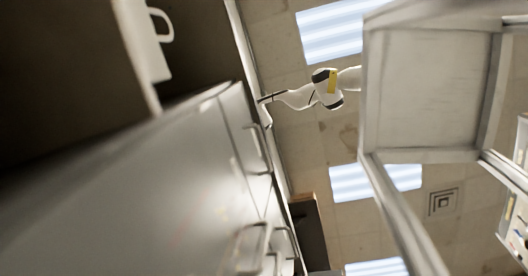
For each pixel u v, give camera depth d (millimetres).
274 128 2813
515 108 2278
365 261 3489
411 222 363
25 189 147
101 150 204
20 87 323
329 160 2896
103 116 319
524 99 2215
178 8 597
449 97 560
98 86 301
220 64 645
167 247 238
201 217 316
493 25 441
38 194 139
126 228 192
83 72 296
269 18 2354
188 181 305
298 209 2574
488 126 534
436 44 516
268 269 540
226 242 370
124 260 181
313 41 2388
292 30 2374
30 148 374
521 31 382
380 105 597
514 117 2319
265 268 521
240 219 445
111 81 295
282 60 2510
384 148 642
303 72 2529
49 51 290
